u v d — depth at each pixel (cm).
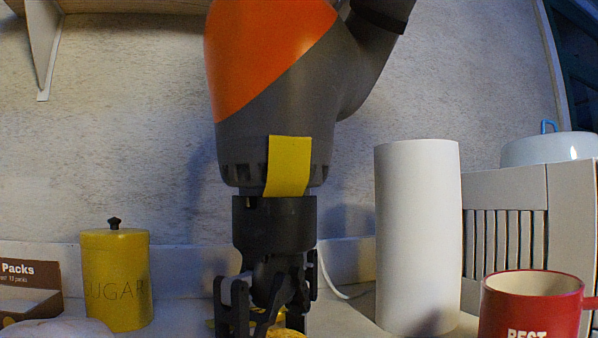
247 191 24.6
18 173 41.3
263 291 23.2
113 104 47.8
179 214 50.0
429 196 32.1
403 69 67.4
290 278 26.8
